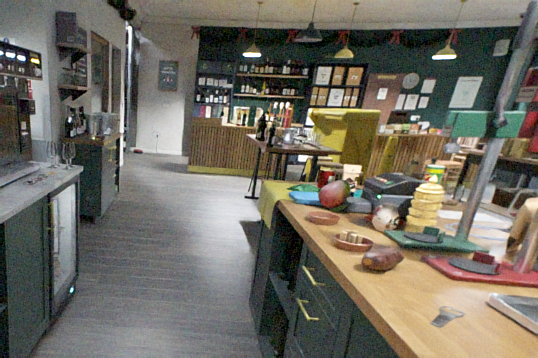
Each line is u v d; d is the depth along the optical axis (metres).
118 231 4.445
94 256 3.728
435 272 1.271
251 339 2.615
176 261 3.745
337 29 9.557
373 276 1.205
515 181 7.688
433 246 1.460
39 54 2.507
